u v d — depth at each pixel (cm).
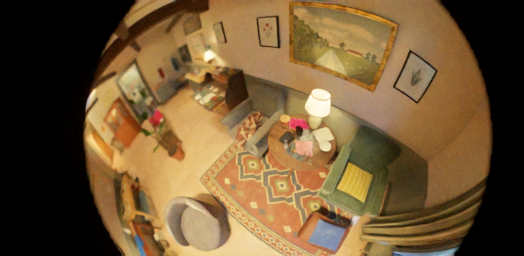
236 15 108.0
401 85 75.9
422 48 39.2
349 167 141.8
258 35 121.2
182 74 365.4
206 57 176.7
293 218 153.6
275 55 137.6
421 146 92.8
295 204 165.9
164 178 171.5
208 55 175.3
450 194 33.4
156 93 270.8
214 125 254.0
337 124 163.3
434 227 26.6
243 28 123.3
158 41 180.5
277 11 87.6
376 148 124.2
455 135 46.2
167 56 257.5
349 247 120.6
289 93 174.9
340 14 63.2
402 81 72.8
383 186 113.7
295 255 119.9
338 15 64.9
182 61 301.2
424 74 51.5
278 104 176.2
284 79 160.5
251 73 187.2
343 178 134.4
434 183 65.8
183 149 215.6
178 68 307.1
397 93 84.6
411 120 88.5
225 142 228.0
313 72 128.7
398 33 46.9
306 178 189.3
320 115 121.6
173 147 186.1
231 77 177.3
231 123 186.3
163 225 113.1
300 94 162.5
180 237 85.1
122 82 214.6
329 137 144.6
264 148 188.4
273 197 171.8
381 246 88.7
